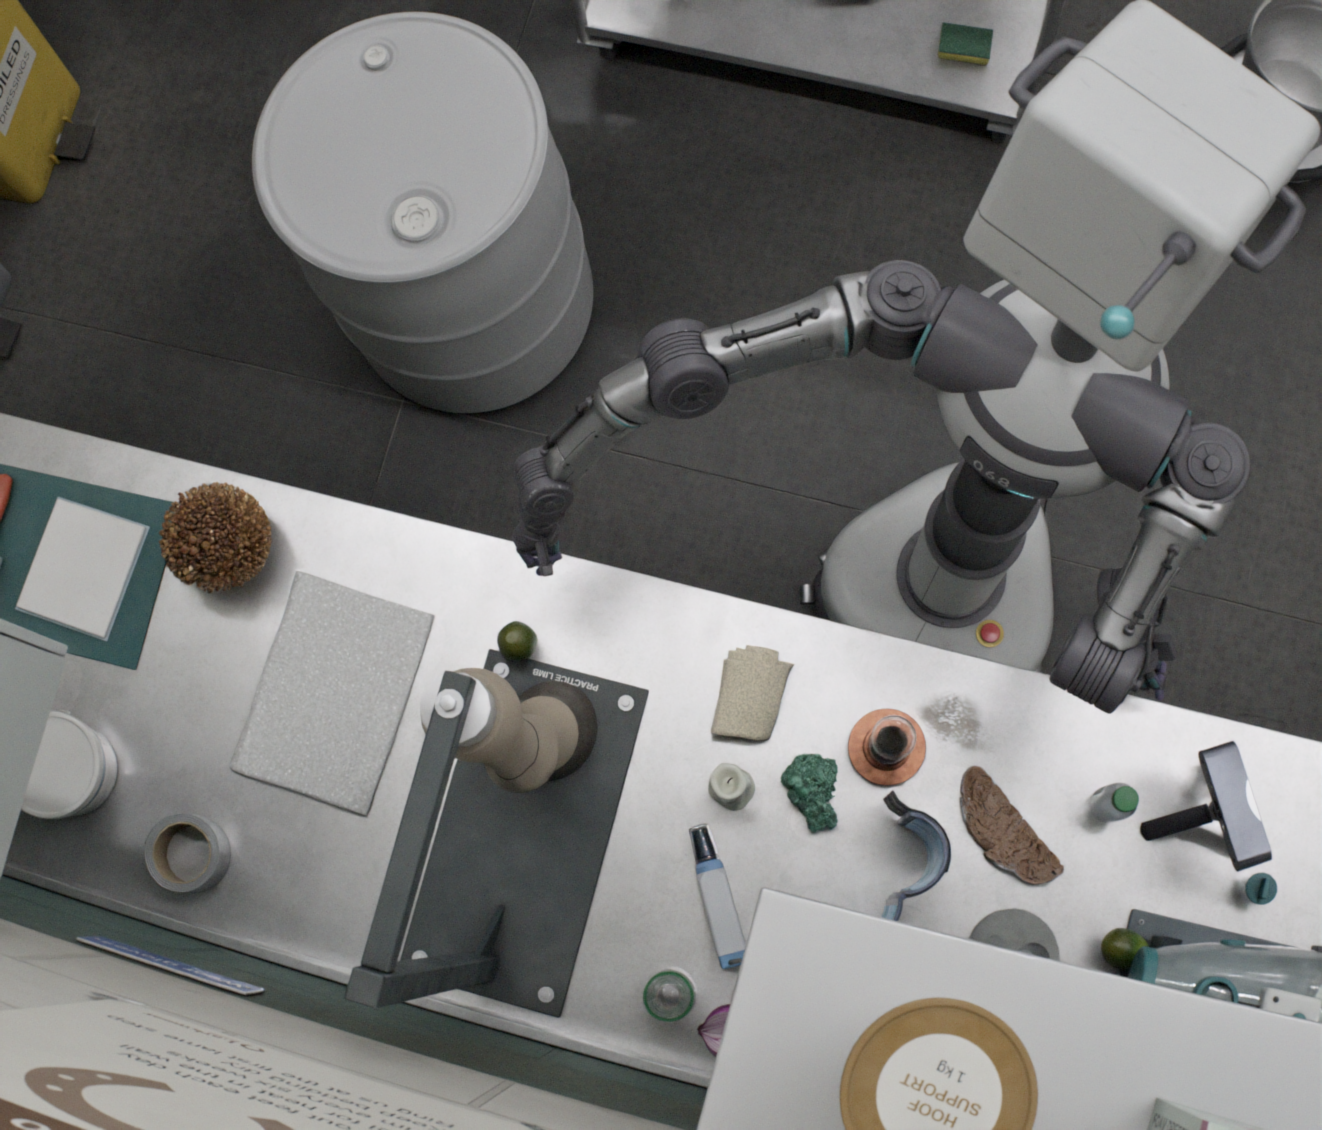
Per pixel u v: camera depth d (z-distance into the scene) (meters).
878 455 3.122
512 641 2.100
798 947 1.273
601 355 3.199
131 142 3.372
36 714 1.619
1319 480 3.056
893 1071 1.130
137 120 3.383
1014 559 2.448
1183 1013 1.241
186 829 2.148
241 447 3.207
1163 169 1.109
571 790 2.120
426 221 2.486
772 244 3.227
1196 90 1.151
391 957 1.467
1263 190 1.119
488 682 1.581
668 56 3.331
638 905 2.091
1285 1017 1.235
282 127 2.544
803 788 2.074
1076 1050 1.241
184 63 3.405
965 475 2.137
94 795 2.107
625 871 2.102
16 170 3.217
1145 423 1.669
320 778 2.142
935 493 2.830
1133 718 2.102
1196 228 1.099
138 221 3.330
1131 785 2.083
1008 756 2.102
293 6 3.417
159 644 2.205
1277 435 3.080
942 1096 1.124
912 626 2.783
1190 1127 1.110
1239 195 1.110
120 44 3.428
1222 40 3.266
